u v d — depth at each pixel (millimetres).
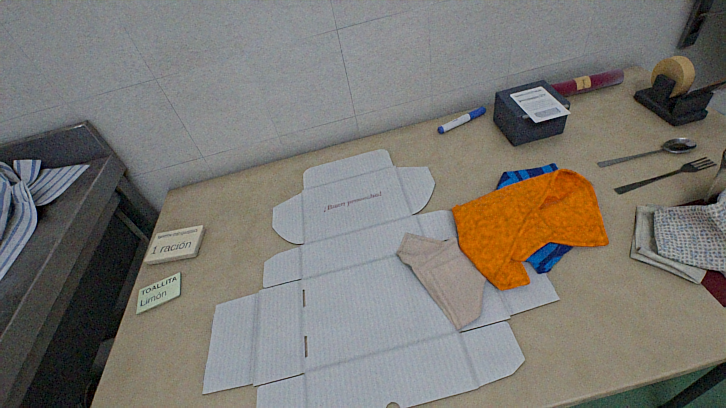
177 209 827
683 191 603
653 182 628
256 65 730
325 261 639
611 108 790
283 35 700
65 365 612
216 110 779
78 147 751
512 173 691
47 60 653
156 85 720
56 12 607
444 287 548
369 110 848
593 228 570
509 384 451
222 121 798
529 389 443
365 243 650
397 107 856
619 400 1041
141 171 846
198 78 726
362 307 562
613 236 569
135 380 549
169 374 545
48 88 686
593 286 518
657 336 456
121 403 527
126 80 703
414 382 471
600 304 498
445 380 466
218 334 575
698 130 694
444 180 730
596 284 520
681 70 690
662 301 485
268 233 718
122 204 832
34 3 592
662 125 723
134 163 828
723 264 470
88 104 720
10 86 671
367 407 460
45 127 735
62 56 654
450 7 721
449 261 576
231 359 541
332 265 630
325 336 540
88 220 675
